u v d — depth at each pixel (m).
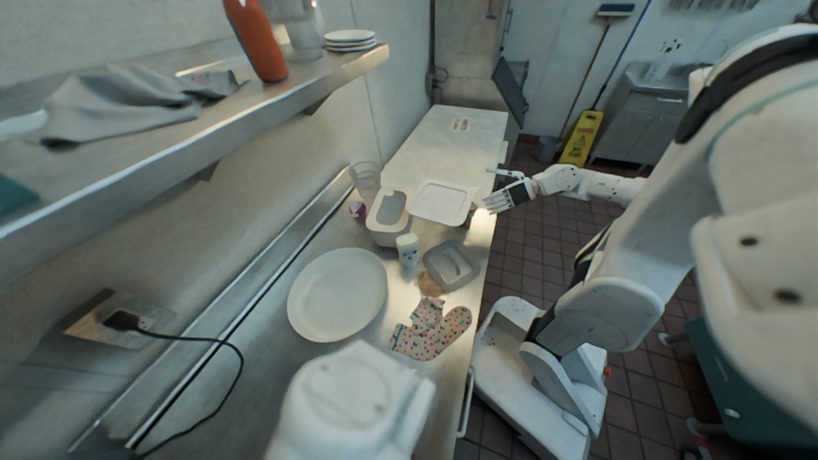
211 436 0.501
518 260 1.822
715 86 0.280
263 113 0.340
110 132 0.276
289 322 0.663
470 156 1.293
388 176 1.182
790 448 0.825
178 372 0.556
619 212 2.155
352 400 0.158
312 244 0.855
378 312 0.677
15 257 0.181
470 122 1.584
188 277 0.551
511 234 2.004
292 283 0.748
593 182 0.694
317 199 0.879
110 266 0.426
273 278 0.760
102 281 0.421
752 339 0.134
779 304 0.149
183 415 0.526
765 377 0.126
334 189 0.964
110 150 0.251
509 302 1.212
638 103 2.072
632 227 0.374
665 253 0.365
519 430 0.948
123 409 0.473
